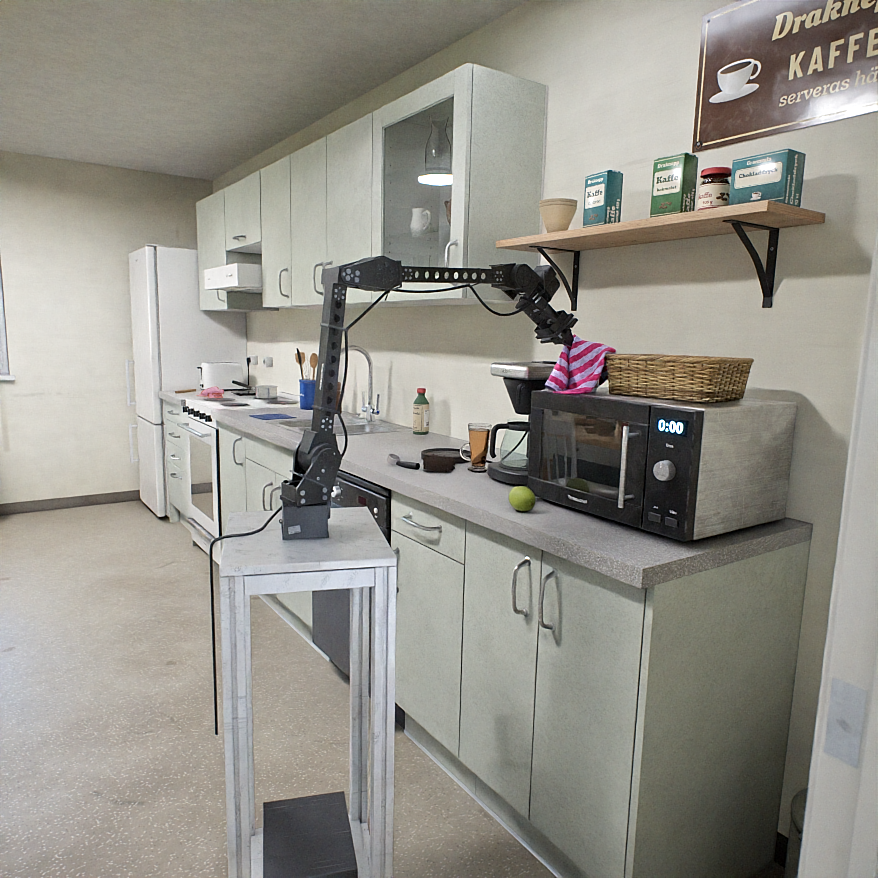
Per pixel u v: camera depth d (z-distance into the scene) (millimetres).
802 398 1634
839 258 1543
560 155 2227
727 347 1786
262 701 2482
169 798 1961
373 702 1290
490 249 2209
